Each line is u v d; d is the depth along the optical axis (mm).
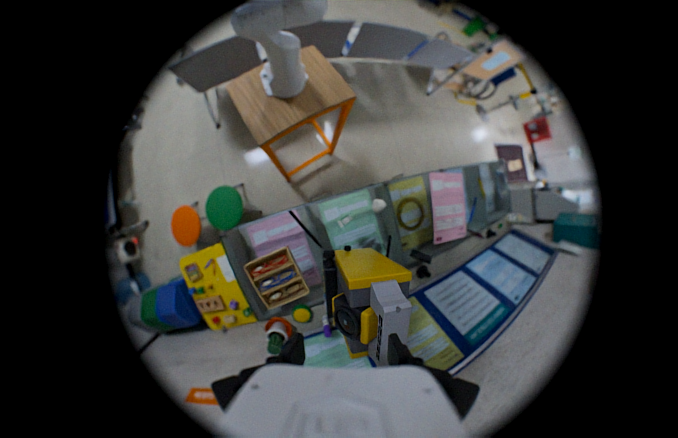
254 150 1169
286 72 387
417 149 1528
